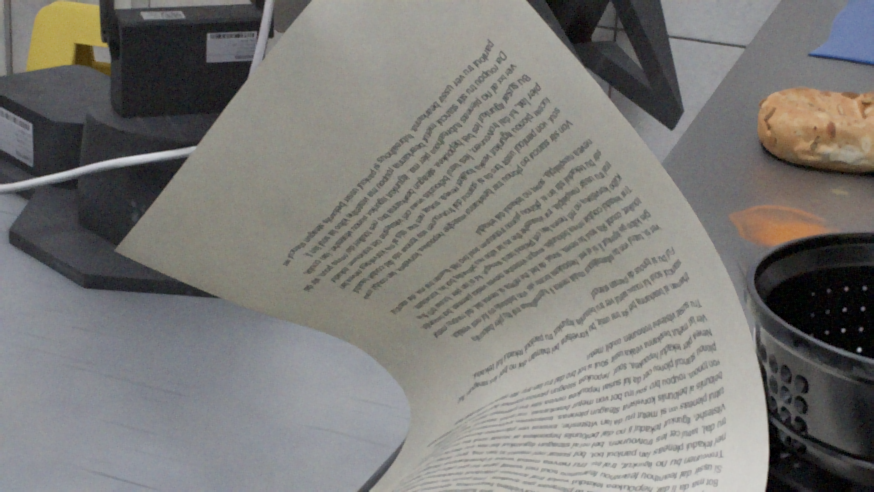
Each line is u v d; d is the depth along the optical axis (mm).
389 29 657
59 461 920
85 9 2167
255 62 1106
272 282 760
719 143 1070
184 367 1022
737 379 633
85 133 1156
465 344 768
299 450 944
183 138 1116
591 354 708
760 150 1063
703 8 2198
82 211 1171
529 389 730
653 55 773
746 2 2179
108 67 2223
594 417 689
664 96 771
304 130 694
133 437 946
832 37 1287
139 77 1137
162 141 1117
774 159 1050
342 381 1018
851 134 1026
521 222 695
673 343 665
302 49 674
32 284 1112
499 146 669
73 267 1115
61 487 897
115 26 1128
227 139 703
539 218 689
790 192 1002
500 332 752
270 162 706
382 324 781
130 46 1128
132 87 1138
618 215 662
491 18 637
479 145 673
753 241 934
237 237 739
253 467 925
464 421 751
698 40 2215
